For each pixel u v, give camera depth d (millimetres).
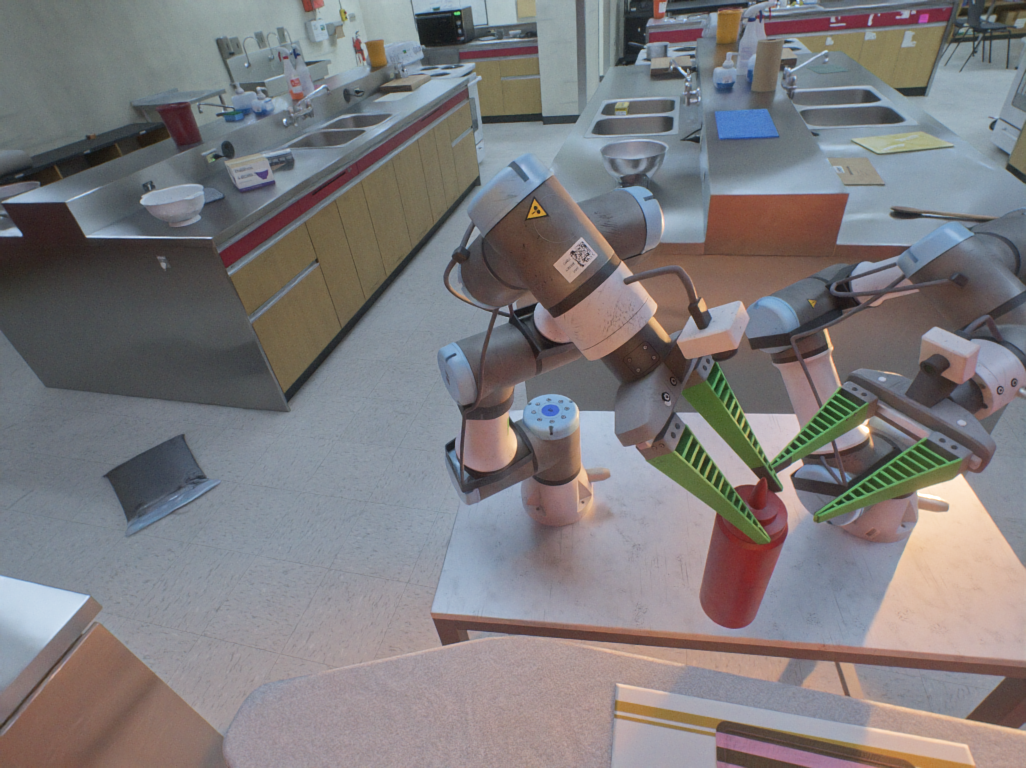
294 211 2601
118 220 2401
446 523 2043
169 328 2501
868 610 761
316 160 2889
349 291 3106
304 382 2853
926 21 5669
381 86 4382
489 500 984
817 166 1659
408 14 8666
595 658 747
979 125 5095
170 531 2145
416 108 3736
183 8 5678
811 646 736
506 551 895
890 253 1543
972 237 512
